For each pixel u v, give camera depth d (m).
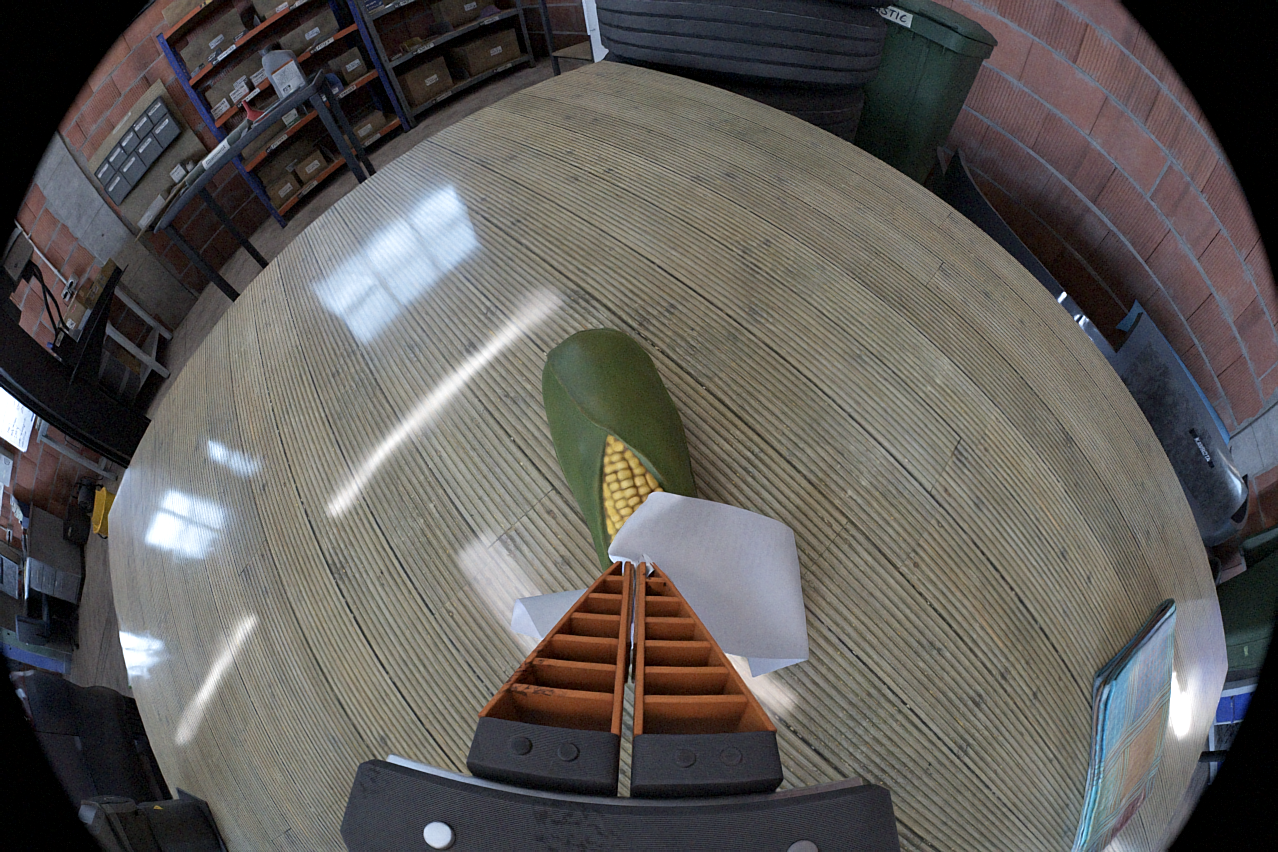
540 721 0.091
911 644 0.182
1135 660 0.120
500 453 0.240
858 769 0.160
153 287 1.288
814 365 0.244
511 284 0.286
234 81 0.831
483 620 0.207
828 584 0.199
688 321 0.261
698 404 0.240
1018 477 0.205
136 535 0.248
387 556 0.223
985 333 0.245
